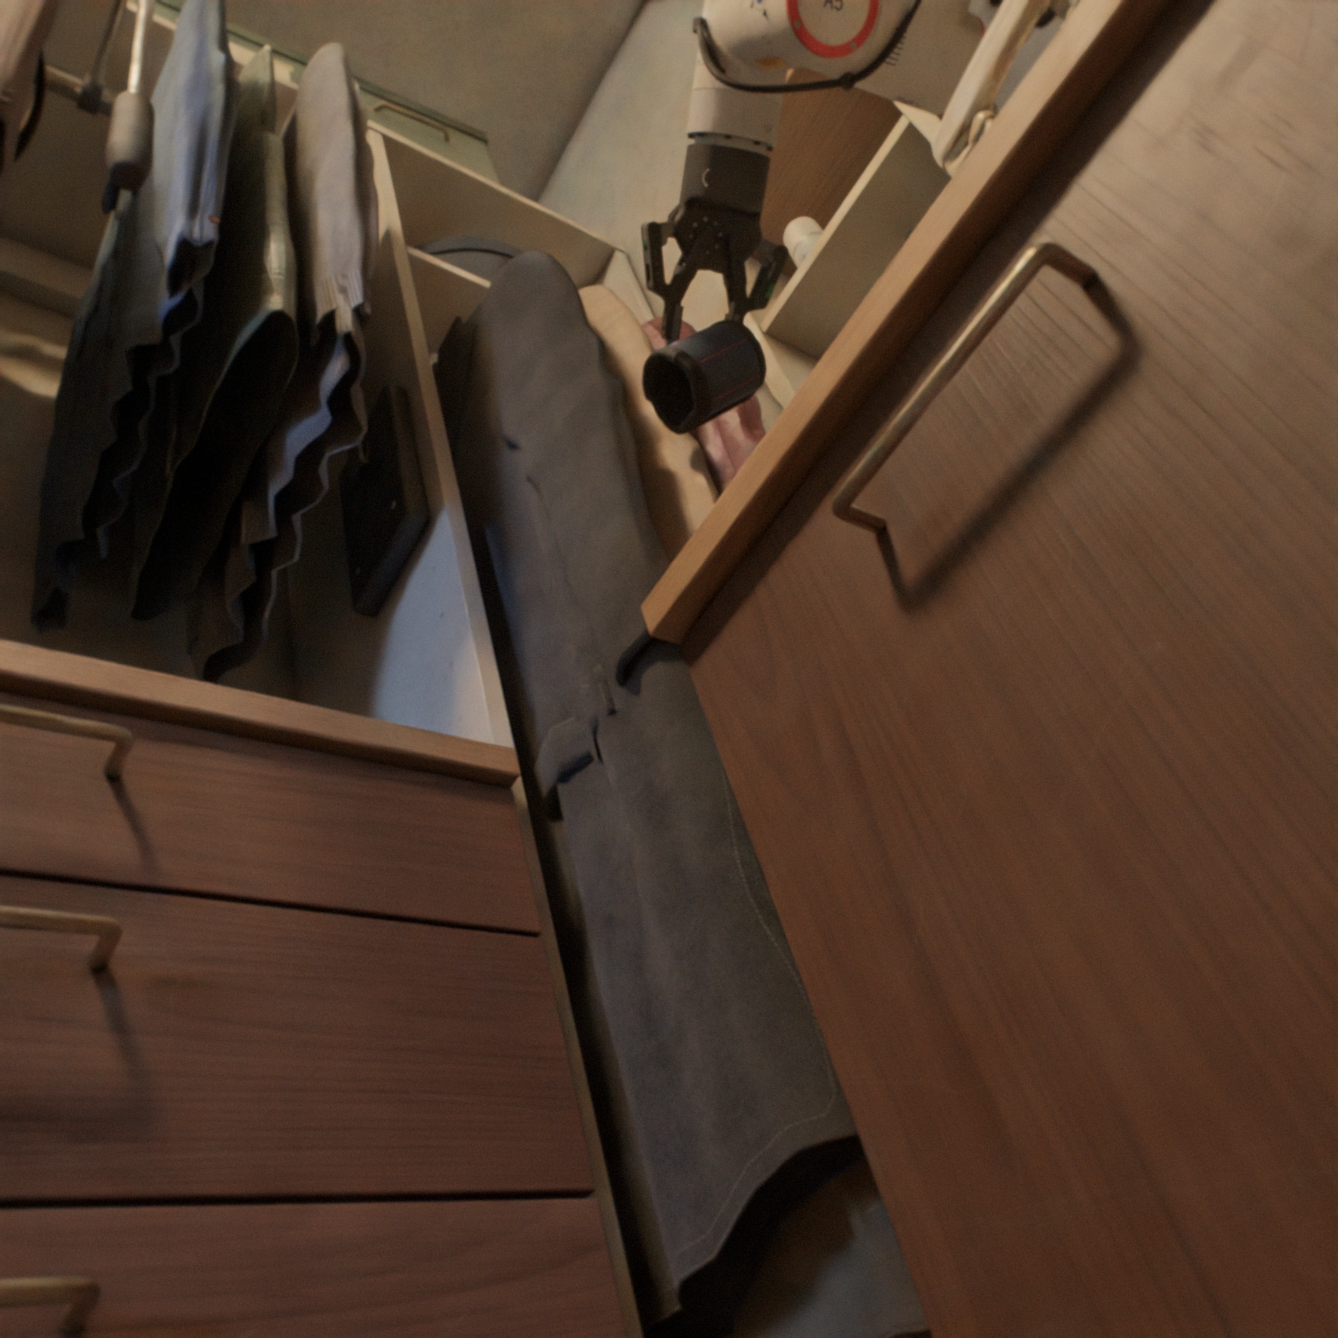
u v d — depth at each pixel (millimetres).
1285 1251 407
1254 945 438
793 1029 686
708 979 745
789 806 669
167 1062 611
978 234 636
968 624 588
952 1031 542
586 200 2160
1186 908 463
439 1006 725
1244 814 452
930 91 982
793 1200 704
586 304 1304
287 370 1069
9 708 660
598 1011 851
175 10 1708
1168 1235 441
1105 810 502
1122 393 542
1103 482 540
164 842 700
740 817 785
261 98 1342
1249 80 522
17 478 1437
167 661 1367
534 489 1101
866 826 616
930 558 620
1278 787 444
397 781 835
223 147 1070
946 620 601
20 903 627
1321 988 416
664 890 793
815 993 620
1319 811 430
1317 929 421
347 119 1216
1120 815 496
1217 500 490
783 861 663
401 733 854
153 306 1069
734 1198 678
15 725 699
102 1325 517
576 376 1104
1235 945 444
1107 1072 475
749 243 1082
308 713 818
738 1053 708
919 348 663
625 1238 757
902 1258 672
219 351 1093
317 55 1387
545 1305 632
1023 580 566
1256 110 516
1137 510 521
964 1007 540
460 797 858
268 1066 640
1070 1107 485
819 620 683
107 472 1210
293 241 1300
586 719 954
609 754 877
